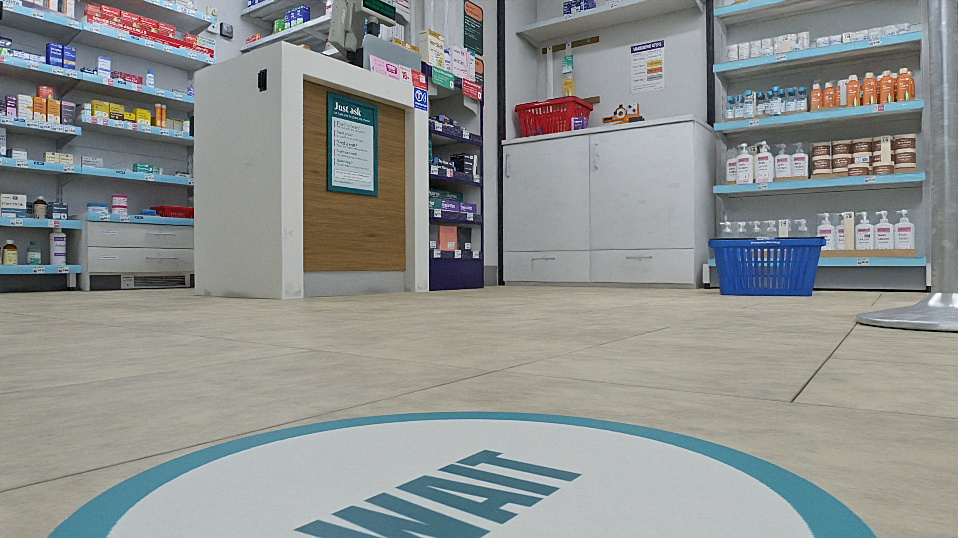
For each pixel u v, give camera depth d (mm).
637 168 3363
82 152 3410
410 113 2906
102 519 285
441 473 355
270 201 2324
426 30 3049
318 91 2498
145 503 306
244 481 340
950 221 1163
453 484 337
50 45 3034
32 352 855
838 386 601
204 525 280
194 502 308
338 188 2577
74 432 439
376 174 2758
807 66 3200
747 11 3253
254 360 792
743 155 3145
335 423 470
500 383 634
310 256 2473
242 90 2421
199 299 2304
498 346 929
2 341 981
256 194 2374
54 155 3071
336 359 801
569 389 601
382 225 2807
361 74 2610
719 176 3543
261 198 2356
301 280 2363
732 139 3449
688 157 3203
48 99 3031
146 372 697
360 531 276
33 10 2944
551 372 699
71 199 3366
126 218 3279
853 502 304
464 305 1911
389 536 271
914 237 2697
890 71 3001
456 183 3512
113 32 3265
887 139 2869
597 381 644
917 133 2941
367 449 402
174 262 3508
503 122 3877
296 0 4047
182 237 3546
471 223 3323
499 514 295
